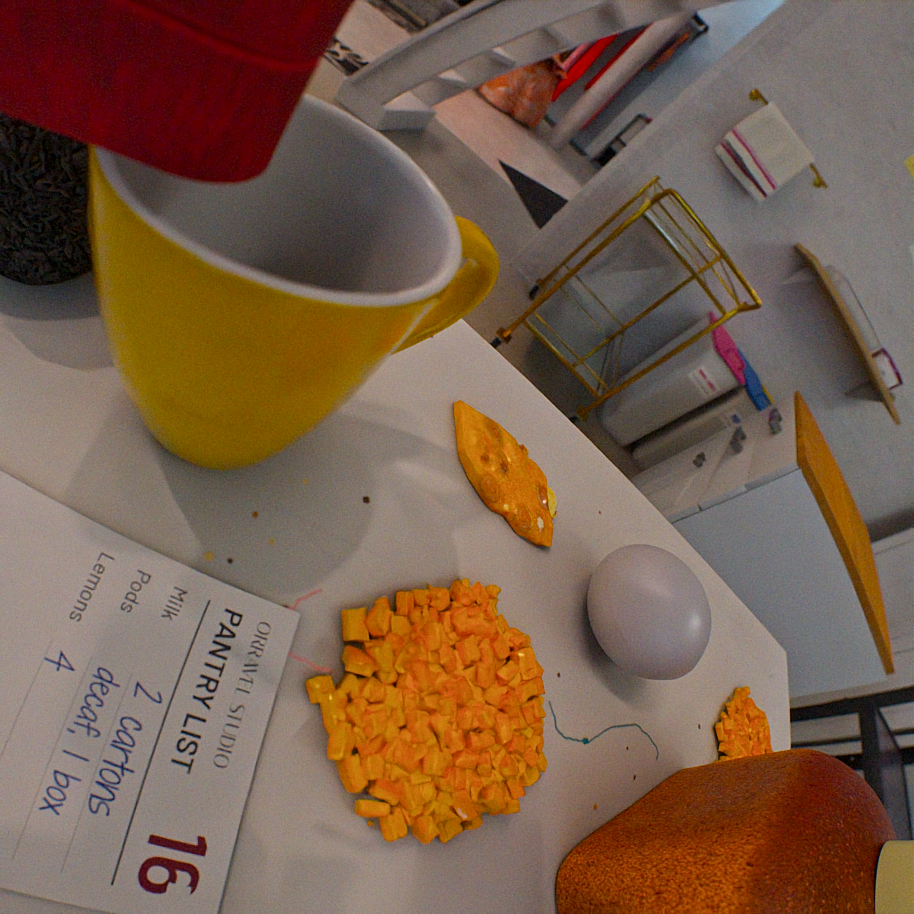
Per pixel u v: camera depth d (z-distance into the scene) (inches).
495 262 5.41
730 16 142.61
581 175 171.57
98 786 3.21
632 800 7.52
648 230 65.35
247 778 4.18
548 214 110.54
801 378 69.30
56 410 4.50
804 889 3.42
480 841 5.47
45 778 2.92
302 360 3.20
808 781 5.26
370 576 6.53
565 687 7.85
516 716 6.22
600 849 5.77
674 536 13.06
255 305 2.55
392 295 3.12
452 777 5.22
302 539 6.11
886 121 39.29
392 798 4.79
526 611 8.11
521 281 80.00
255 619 5.14
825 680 33.16
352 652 5.48
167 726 3.96
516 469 9.18
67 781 3.04
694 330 67.37
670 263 67.39
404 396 8.58
